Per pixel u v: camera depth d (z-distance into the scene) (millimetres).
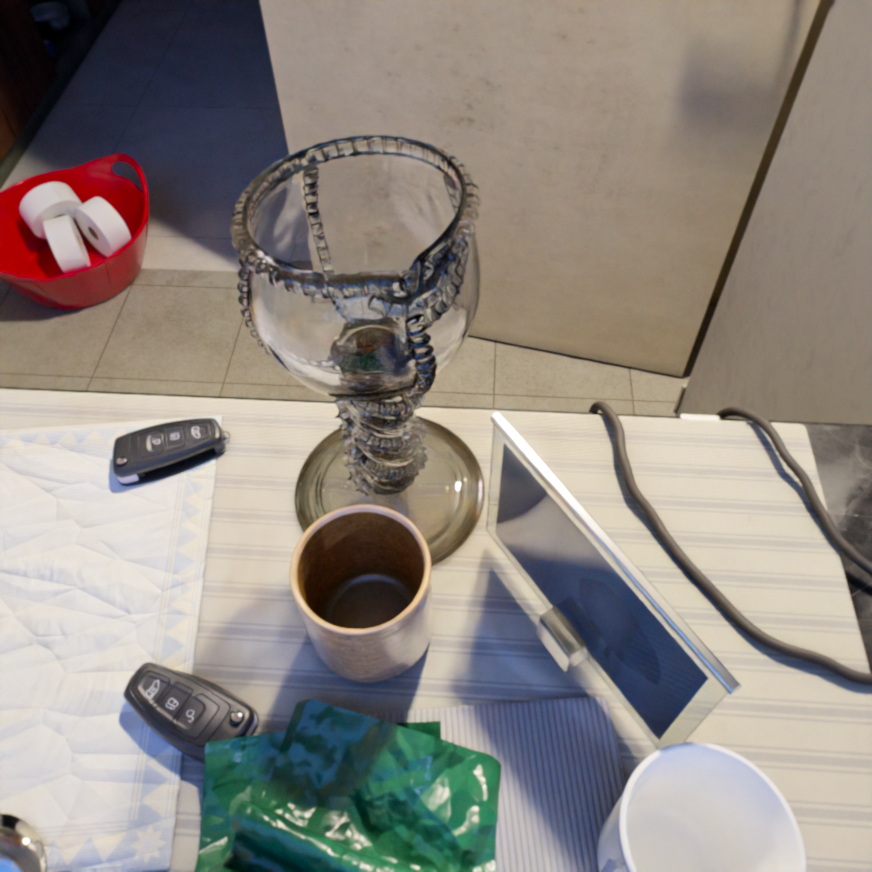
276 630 482
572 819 415
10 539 521
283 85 1402
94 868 405
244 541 519
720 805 380
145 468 539
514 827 413
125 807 422
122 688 461
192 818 420
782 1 1076
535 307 1661
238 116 2347
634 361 1707
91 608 491
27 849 406
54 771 434
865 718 446
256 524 527
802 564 503
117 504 536
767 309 921
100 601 494
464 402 1683
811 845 408
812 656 458
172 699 442
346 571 481
